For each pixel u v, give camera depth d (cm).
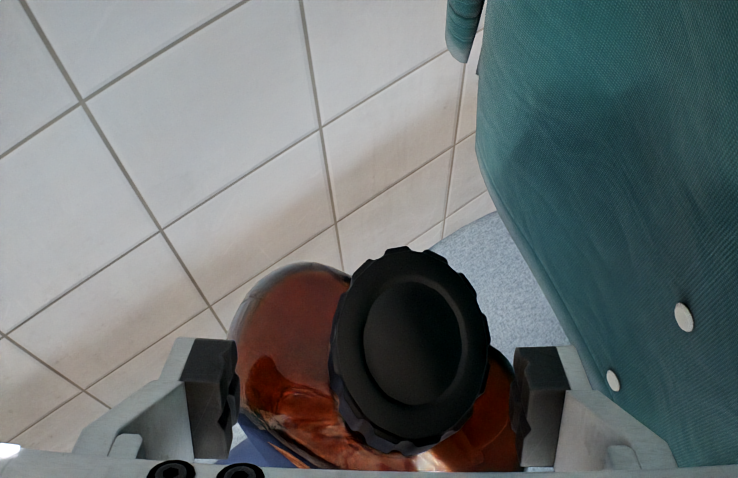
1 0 29.1
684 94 19.4
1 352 49.5
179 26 37.1
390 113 57.4
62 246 45.0
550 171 30.0
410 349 11.9
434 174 71.7
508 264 50.8
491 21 28.1
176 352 14.6
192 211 51.2
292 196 58.3
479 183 80.9
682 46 18.8
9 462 10.3
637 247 26.3
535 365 14.4
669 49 19.7
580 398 13.4
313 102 50.0
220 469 10.5
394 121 58.8
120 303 54.7
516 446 14.9
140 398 13.2
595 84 24.4
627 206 26.0
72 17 32.4
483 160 36.1
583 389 13.7
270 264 65.3
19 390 55.1
